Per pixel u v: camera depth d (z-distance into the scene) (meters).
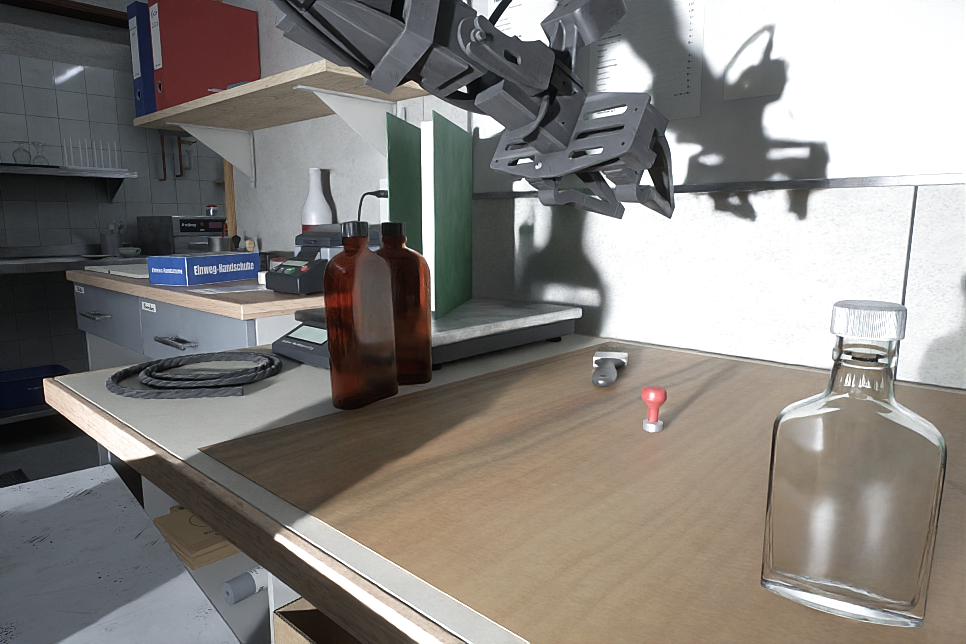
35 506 0.456
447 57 0.369
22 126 3.326
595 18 0.432
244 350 1.050
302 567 0.412
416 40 0.355
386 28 0.351
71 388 0.813
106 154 3.626
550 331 1.083
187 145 3.947
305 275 1.206
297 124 1.822
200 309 1.216
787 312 0.958
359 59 0.384
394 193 0.992
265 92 1.399
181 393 0.758
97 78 3.551
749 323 0.999
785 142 0.920
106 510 0.450
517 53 0.396
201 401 0.754
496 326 0.962
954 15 0.771
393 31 0.352
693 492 0.498
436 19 0.358
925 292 0.835
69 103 3.467
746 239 0.987
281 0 0.324
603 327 1.188
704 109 0.996
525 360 0.974
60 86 3.428
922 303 0.839
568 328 1.122
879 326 0.312
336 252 1.251
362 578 0.381
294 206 1.887
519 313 1.057
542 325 1.065
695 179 1.019
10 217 3.333
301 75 1.254
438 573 0.384
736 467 0.548
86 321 1.801
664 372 0.891
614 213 0.537
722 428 0.651
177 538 1.878
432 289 1.015
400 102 1.505
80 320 1.842
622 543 0.419
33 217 3.407
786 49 0.904
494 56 0.383
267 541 0.443
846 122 0.864
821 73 0.877
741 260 0.996
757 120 0.943
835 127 0.874
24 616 0.330
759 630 0.330
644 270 1.115
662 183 0.473
